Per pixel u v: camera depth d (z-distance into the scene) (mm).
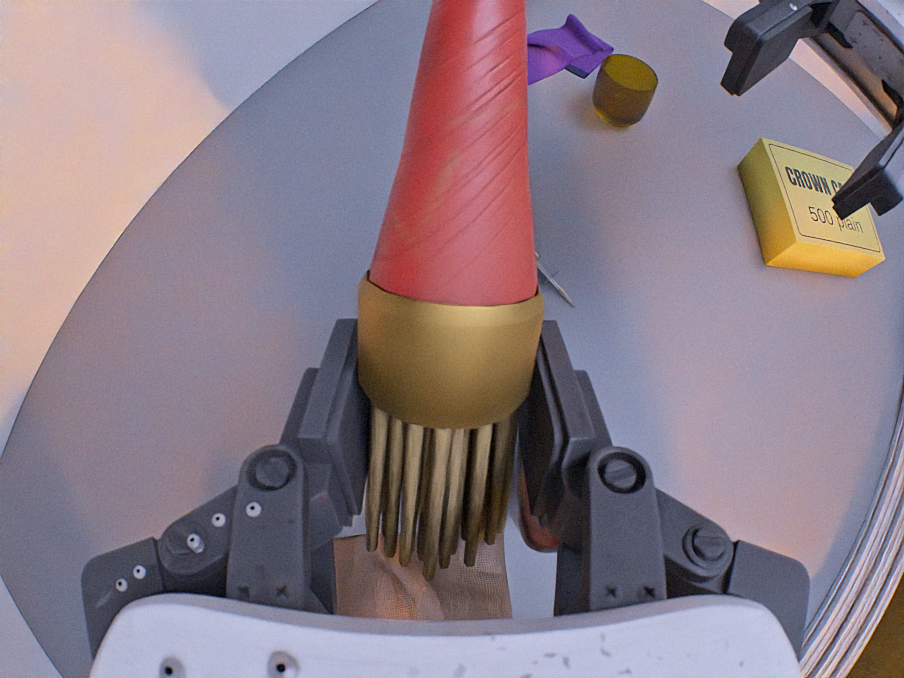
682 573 58
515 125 69
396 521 99
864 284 438
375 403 85
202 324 463
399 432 89
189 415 435
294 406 87
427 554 93
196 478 416
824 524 361
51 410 444
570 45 552
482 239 71
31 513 401
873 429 384
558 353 91
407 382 77
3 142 248
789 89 541
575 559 76
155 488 414
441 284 72
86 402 445
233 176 517
